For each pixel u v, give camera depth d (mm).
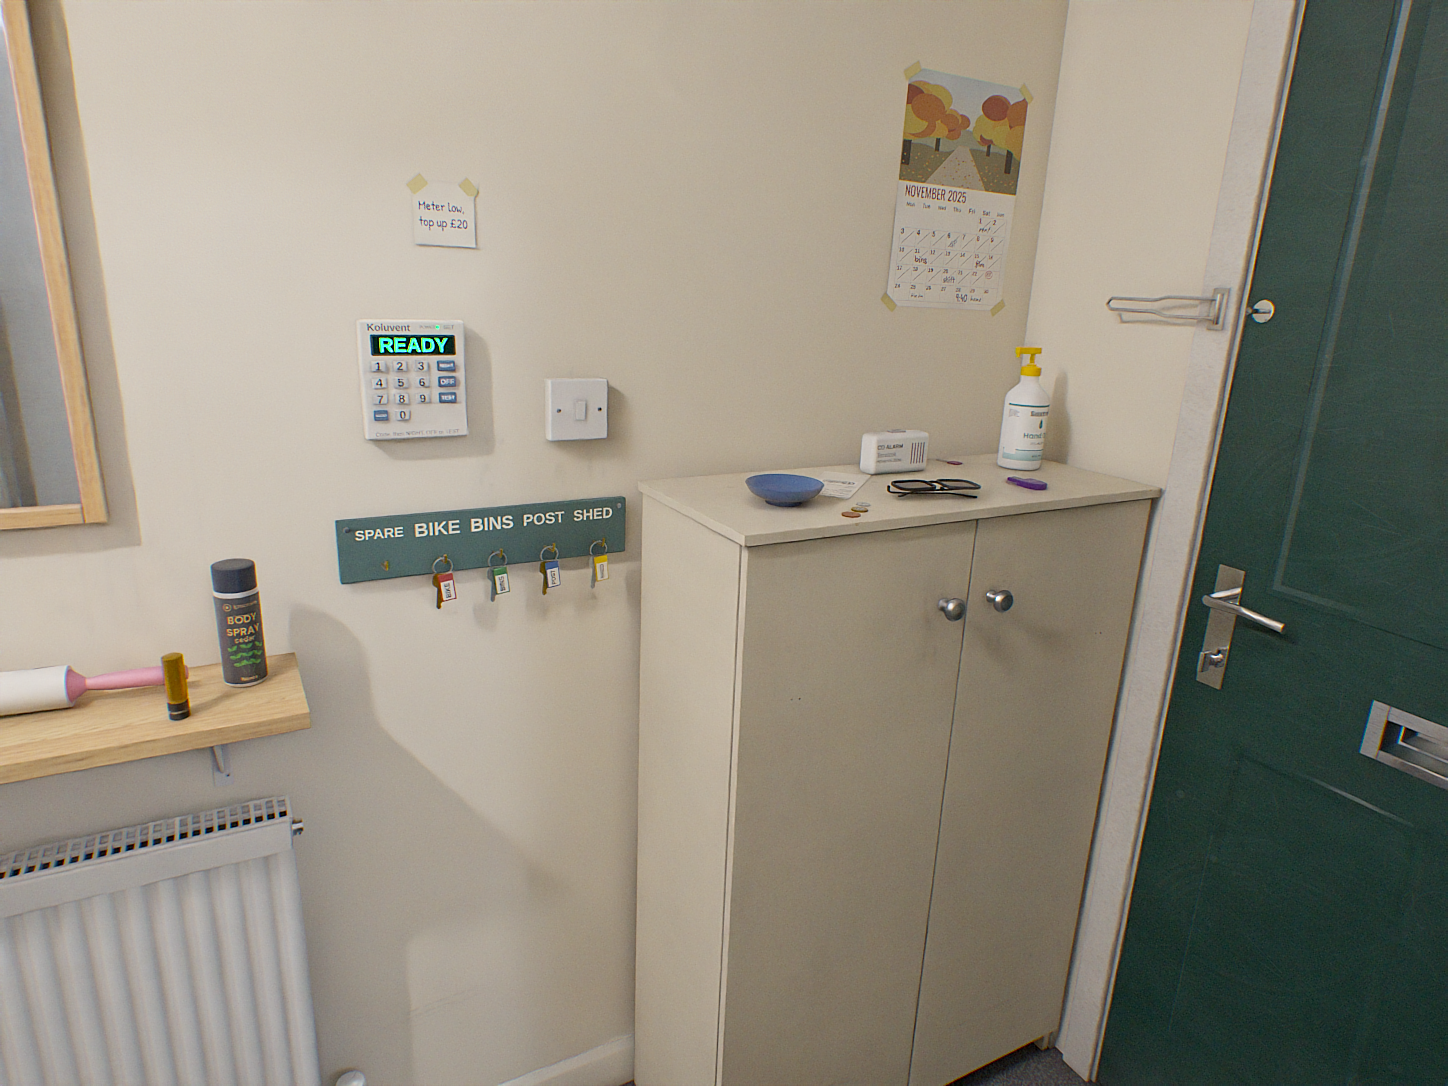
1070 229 1584
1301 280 1263
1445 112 1097
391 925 1391
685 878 1391
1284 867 1368
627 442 1365
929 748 1381
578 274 1262
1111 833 1624
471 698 1355
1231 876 1445
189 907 1150
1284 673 1340
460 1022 1499
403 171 1123
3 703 999
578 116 1206
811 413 1511
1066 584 1433
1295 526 1304
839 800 1318
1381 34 1149
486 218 1184
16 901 1047
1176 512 1448
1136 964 1626
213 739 1013
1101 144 1513
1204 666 1419
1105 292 1536
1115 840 1618
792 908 1331
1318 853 1321
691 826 1351
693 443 1419
